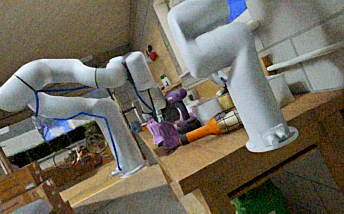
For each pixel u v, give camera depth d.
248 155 0.632
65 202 2.500
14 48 2.710
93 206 3.583
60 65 0.773
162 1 2.107
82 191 4.862
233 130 0.798
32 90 0.727
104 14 2.846
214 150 0.702
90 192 4.487
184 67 2.162
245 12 1.237
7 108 0.738
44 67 0.741
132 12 2.990
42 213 1.836
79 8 2.462
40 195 2.167
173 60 2.253
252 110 0.529
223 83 1.012
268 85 0.533
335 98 0.690
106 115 0.838
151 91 0.865
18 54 2.891
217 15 0.546
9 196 2.184
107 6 2.686
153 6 2.124
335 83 0.758
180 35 0.539
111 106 0.845
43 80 0.725
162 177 3.453
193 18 0.543
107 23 3.139
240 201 1.172
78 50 3.637
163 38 2.244
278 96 0.823
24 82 0.704
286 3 0.793
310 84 0.848
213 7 0.537
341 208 1.019
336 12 0.674
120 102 4.383
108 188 4.192
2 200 2.180
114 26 3.344
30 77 0.708
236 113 0.775
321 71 0.783
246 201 1.162
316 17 0.722
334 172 0.804
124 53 4.431
